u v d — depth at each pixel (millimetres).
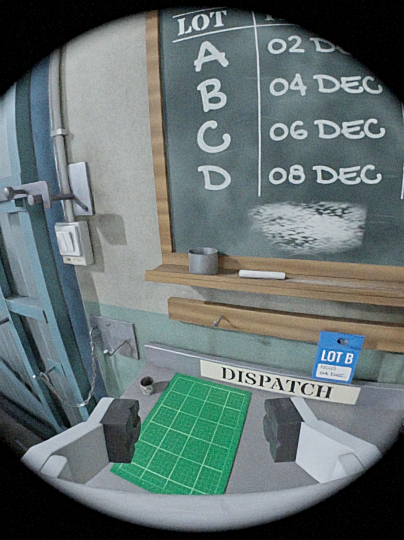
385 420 445
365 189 370
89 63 481
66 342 726
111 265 656
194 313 579
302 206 417
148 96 438
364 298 353
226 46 366
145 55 436
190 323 624
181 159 466
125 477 380
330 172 382
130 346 729
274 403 83
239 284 423
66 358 736
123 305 691
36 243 607
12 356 1029
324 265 429
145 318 676
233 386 598
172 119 445
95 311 746
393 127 321
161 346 663
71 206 622
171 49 397
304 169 396
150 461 413
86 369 887
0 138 597
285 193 420
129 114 493
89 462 66
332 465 60
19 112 501
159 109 440
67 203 614
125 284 660
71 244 619
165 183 487
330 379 468
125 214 583
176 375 641
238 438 456
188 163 464
